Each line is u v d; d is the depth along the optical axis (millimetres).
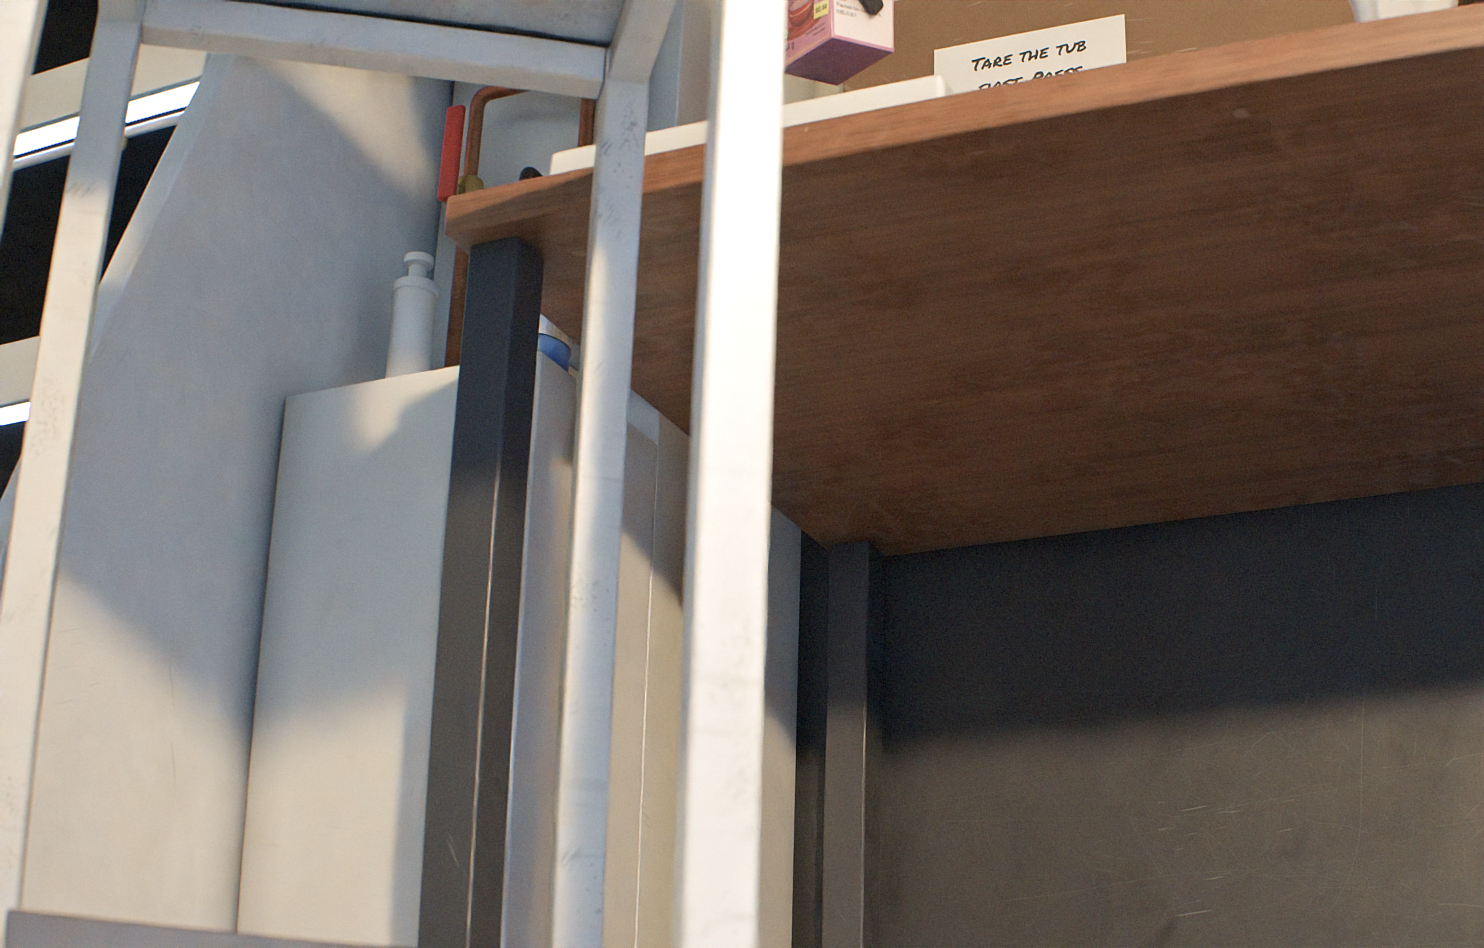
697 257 1618
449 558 1519
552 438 1788
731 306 933
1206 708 2051
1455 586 2001
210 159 1809
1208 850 2009
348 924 1686
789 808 2130
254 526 1820
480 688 1478
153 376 1714
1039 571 2154
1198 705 2055
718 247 940
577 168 1623
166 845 1665
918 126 1466
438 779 1468
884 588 2207
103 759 1609
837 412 1871
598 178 1384
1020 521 2098
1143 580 2113
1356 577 2038
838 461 1969
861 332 1731
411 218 2096
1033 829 2075
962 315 1702
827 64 1835
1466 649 1980
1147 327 1716
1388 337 1724
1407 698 1986
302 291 1918
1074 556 2145
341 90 2003
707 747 871
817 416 1879
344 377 1966
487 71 1395
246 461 1819
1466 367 1771
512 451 1547
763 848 2066
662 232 1583
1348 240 1580
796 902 2138
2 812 1168
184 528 1733
